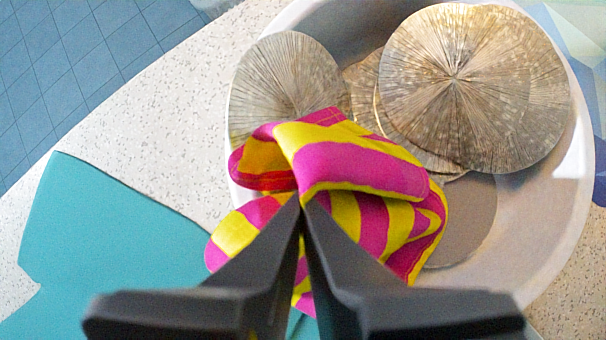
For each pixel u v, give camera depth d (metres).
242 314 0.050
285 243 0.089
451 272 0.240
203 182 0.274
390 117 0.231
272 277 0.075
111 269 0.265
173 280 0.262
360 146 0.142
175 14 1.294
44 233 0.271
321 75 0.214
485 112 0.205
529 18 0.186
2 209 0.282
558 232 0.184
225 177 0.274
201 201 0.273
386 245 0.168
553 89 0.184
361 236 0.158
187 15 1.290
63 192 0.274
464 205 0.233
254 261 0.081
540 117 0.192
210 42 0.288
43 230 0.272
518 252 0.208
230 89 0.166
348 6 0.217
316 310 0.101
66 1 1.344
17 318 0.265
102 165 0.280
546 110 0.189
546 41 0.180
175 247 0.266
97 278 0.265
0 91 1.311
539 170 0.224
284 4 0.289
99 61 1.290
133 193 0.274
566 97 0.181
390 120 0.235
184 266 0.263
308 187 0.116
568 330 0.244
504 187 0.252
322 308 0.090
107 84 1.275
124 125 0.283
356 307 0.055
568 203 0.186
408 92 0.223
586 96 0.266
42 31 1.333
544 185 0.215
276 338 0.083
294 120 0.198
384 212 0.170
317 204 0.113
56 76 1.297
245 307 0.053
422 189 0.171
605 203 0.254
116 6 1.318
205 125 0.280
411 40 0.216
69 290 0.266
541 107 0.190
